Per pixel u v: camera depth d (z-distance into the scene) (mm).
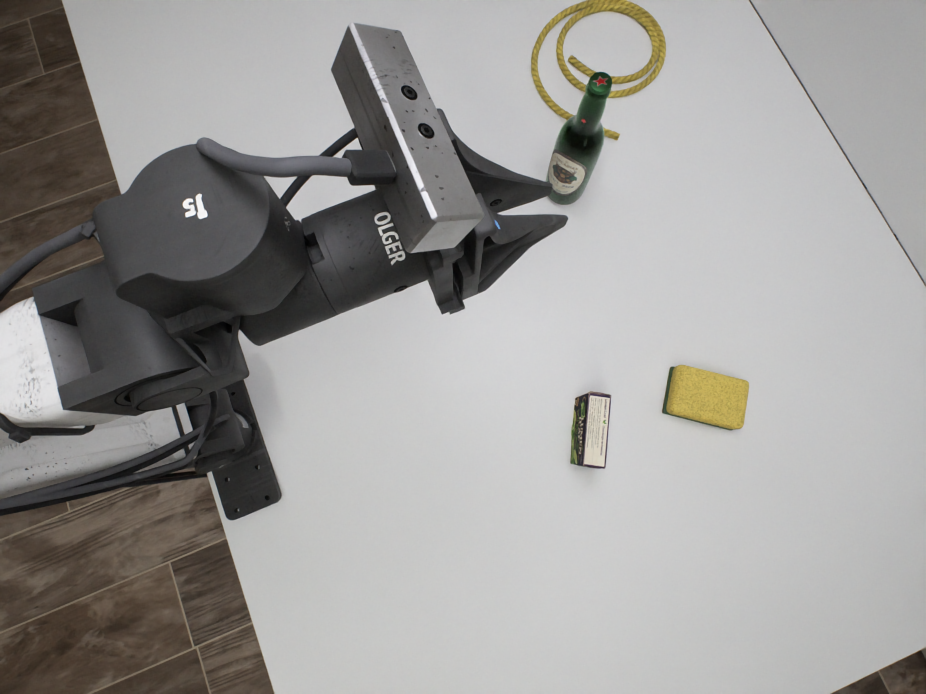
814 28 714
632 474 656
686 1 795
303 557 638
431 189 186
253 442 647
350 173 185
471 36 784
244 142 751
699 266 711
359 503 651
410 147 188
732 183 735
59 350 260
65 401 246
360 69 198
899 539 640
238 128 755
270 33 787
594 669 613
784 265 711
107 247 195
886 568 633
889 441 663
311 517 648
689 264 711
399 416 672
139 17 793
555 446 664
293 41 784
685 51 778
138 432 468
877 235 719
